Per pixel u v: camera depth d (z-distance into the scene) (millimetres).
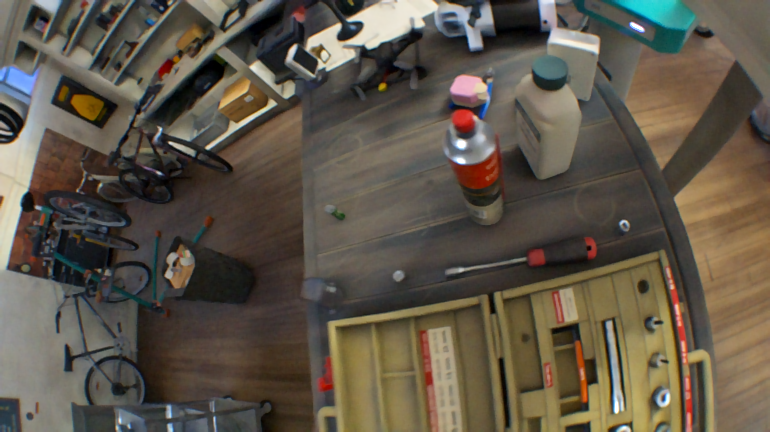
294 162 2000
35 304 1728
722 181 719
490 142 264
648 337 266
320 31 821
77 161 2740
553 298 346
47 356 1715
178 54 1861
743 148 645
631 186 338
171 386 2146
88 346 2133
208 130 2368
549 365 326
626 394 263
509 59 486
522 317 372
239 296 1828
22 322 1569
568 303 334
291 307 1699
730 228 678
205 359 1981
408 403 425
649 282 281
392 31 659
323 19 840
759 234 574
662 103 925
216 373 1890
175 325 2281
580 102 401
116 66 1668
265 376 1672
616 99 367
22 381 1415
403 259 498
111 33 1481
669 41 319
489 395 372
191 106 2009
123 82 1931
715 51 716
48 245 1450
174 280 1577
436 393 409
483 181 309
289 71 1041
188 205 2628
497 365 355
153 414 1712
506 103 471
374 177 568
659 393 230
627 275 300
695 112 816
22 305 1604
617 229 327
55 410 1610
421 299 466
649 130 957
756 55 94
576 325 332
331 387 460
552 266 381
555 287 346
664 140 910
